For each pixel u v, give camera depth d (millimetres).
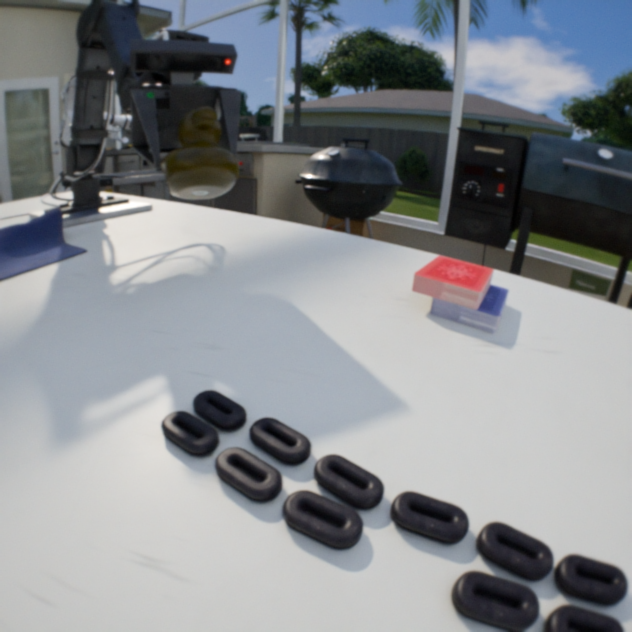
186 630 83
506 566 102
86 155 624
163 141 375
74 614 79
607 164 1031
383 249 511
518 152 1241
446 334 279
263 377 215
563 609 79
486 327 285
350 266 426
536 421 182
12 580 82
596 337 284
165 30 361
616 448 155
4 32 3010
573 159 1101
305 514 122
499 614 82
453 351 254
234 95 356
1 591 76
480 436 173
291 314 297
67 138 2356
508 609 83
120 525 115
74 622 76
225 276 372
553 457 155
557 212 1191
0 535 96
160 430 166
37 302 288
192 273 376
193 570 103
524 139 1211
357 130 10518
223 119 351
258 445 159
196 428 160
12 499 112
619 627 66
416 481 147
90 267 382
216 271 385
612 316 335
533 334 285
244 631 86
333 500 137
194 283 350
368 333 274
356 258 459
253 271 391
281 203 2129
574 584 86
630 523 111
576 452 157
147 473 141
